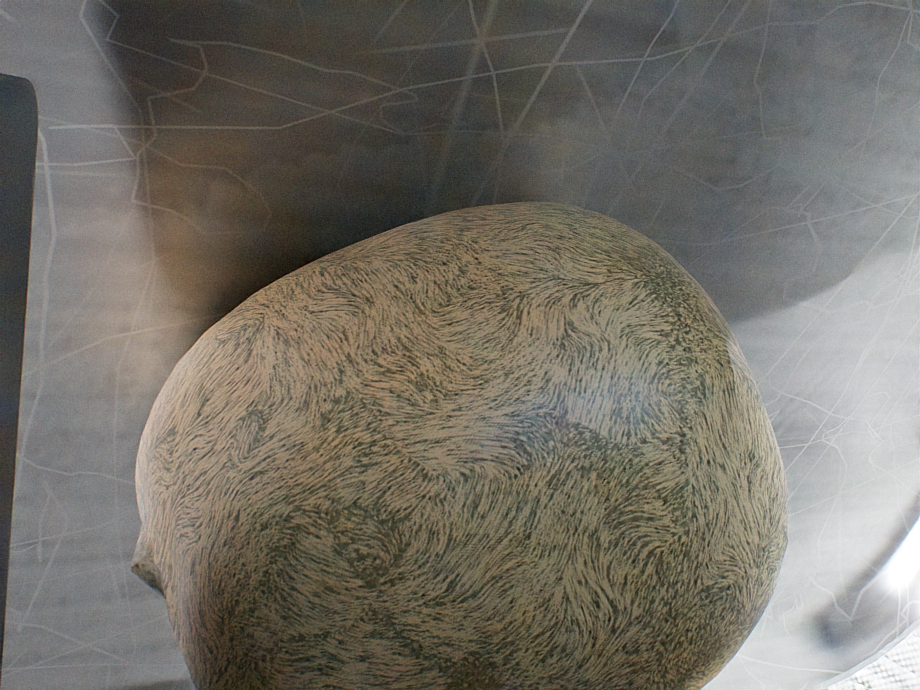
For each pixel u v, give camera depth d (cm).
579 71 11.6
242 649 8.6
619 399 8.9
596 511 8.6
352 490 8.5
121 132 10.0
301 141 10.8
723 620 9.1
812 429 17.0
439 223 10.3
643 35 11.7
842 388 16.7
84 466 11.8
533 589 8.4
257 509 8.7
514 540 8.4
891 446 18.2
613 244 9.9
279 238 11.3
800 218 14.3
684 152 12.8
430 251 9.8
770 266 14.5
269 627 8.5
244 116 10.4
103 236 10.5
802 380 16.2
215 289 11.3
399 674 8.4
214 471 9.1
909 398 17.6
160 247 10.8
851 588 20.0
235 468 8.9
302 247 11.4
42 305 10.6
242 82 10.2
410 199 11.6
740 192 13.6
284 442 8.8
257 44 10.0
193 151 10.4
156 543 9.6
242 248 11.1
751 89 12.7
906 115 14.0
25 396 11.1
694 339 9.4
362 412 8.7
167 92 9.9
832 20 12.7
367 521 8.4
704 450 9.0
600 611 8.6
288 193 11.0
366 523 8.4
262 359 9.3
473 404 8.7
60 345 10.9
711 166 13.1
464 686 8.4
